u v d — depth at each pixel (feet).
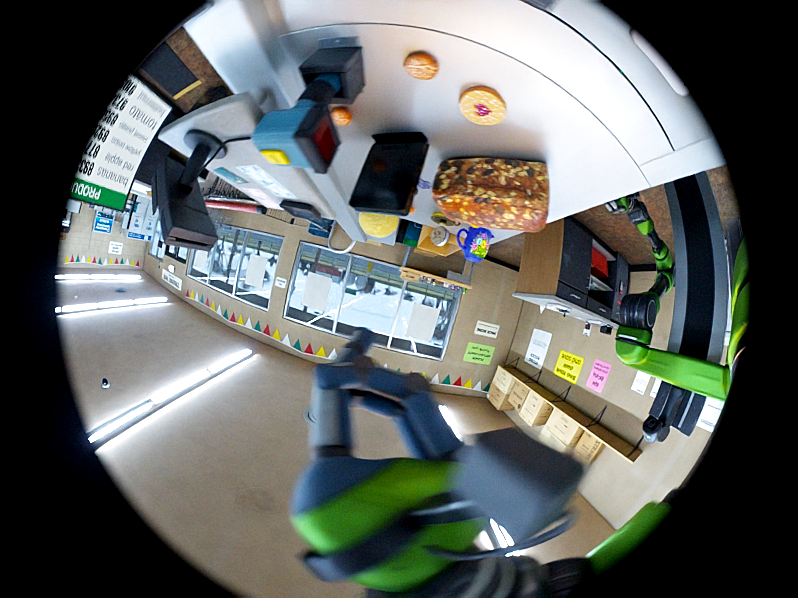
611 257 4.988
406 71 0.551
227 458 3.075
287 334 12.426
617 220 3.479
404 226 5.002
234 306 12.032
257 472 3.295
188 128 0.310
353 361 0.365
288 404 7.456
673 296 2.503
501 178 0.975
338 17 0.224
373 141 1.190
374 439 7.158
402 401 0.359
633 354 0.952
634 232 3.294
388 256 12.819
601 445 3.460
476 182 1.062
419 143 1.044
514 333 13.672
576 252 4.621
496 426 9.635
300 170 0.891
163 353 4.861
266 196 1.313
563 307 4.775
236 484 2.407
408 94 0.706
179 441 2.186
